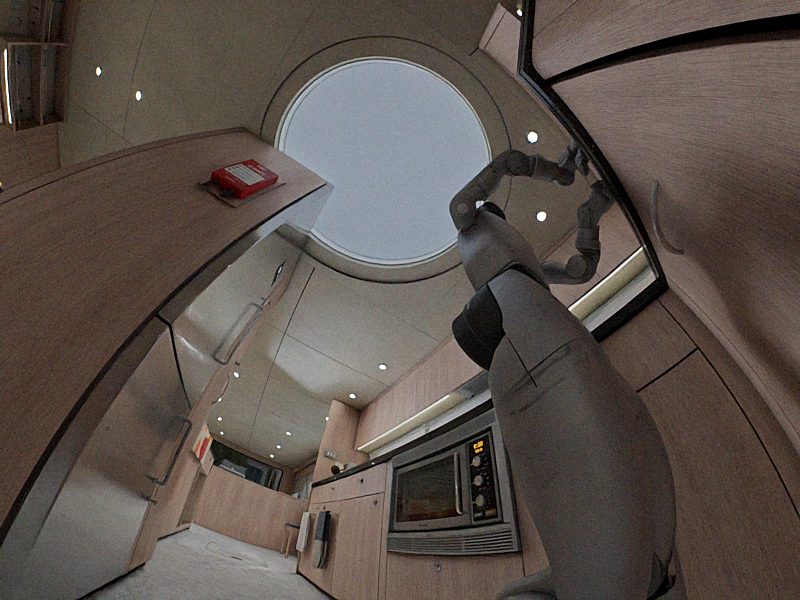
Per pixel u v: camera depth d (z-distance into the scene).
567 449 0.129
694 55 0.066
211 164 0.675
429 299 1.838
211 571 0.581
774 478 0.150
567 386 0.152
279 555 1.872
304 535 1.368
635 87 0.144
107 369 0.215
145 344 0.295
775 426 0.189
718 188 0.144
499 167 0.562
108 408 0.185
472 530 0.584
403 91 1.074
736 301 0.222
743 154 0.090
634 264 1.094
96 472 0.138
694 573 0.168
